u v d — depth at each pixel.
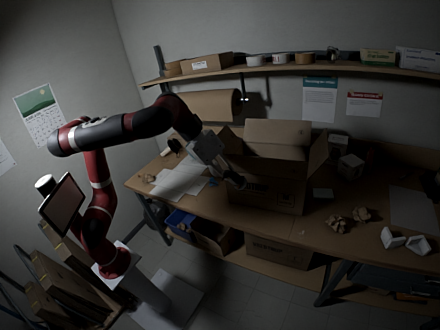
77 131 0.494
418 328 0.687
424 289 0.510
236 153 1.013
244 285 1.384
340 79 0.917
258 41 1.033
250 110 1.348
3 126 0.885
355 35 0.742
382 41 0.681
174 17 1.181
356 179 0.935
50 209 0.575
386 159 0.969
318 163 0.687
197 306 1.298
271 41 0.995
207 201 1.052
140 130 0.479
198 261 1.651
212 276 1.503
